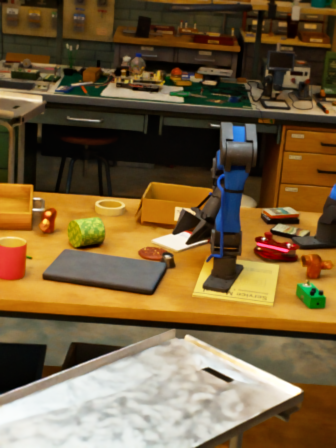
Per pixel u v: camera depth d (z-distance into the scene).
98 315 2.471
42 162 6.574
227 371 1.946
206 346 2.033
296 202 4.752
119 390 1.840
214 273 2.661
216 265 2.650
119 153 5.388
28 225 2.937
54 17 6.813
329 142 4.658
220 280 2.640
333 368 4.022
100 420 1.734
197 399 1.831
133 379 1.885
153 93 4.710
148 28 6.363
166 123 4.640
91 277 2.581
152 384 1.872
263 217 3.201
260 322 2.476
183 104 4.583
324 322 2.475
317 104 4.762
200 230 2.716
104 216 3.121
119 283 2.558
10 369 3.182
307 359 4.080
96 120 4.604
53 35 6.851
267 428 3.124
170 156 5.393
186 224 2.789
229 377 1.927
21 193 3.194
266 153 5.250
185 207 3.032
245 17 6.565
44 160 6.624
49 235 2.917
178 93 4.689
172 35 6.591
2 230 2.927
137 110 4.621
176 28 6.861
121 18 6.842
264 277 2.713
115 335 4.153
